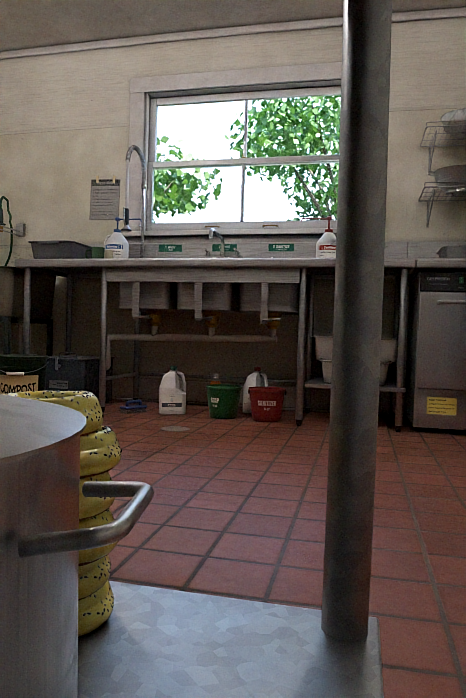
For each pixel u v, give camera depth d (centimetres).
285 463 213.2
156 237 381.1
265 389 329.0
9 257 396.4
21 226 403.5
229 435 268.5
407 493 176.1
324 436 273.3
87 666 40.3
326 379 303.6
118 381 390.9
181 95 383.0
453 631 92.5
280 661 41.8
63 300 400.4
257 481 185.8
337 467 44.9
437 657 84.6
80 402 44.4
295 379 364.5
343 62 44.6
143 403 377.3
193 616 48.2
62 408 31.4
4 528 20.5
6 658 20.8
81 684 38.2
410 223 345.1
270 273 302.7
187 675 39.7
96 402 46.3
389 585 109.7
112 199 389.4
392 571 116.4
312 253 354.3
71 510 25.9
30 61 401.2
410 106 343.0
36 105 401.1
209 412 324.0
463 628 93.5
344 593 44.7
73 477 26.1
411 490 179.7
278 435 272.4
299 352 301.5
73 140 395.0
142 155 366.9
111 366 373.4
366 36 43.0
